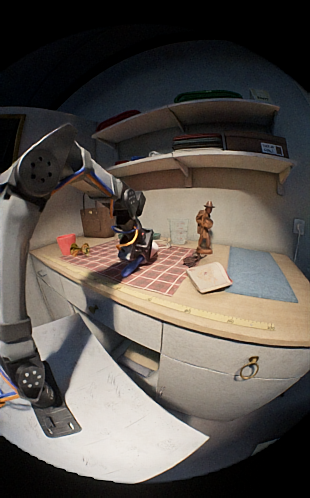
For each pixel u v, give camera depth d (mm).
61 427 80
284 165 350
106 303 433
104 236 1050
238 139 416
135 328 393
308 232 462
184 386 368
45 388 118
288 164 320
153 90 661
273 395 165
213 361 276
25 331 123
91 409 140
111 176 277
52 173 136
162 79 573
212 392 305
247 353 220
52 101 1306
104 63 643
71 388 177
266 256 575
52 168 134
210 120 562
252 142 385
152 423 120
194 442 67
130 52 446
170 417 129
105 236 1049
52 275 656
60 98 1224
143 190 1019
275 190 542
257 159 414
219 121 547
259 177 577
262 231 660
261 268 458
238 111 384
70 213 1101
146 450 63
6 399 56
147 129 772
